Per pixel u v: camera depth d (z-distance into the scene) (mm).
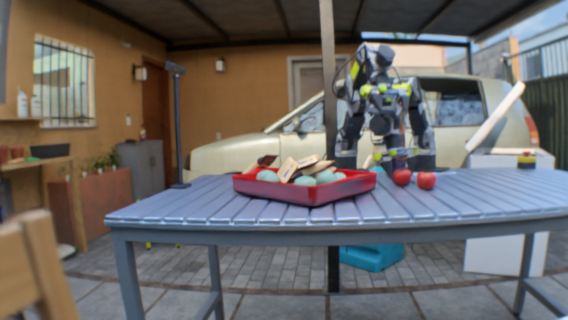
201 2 3806
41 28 2638
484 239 2022
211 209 890
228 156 3014
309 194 858
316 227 767
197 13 3968
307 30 5189
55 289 262
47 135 2830
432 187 1011
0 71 2198
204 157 3085
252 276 2317
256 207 901
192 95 5627
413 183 1180
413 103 1256
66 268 2337
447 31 4821
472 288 1866
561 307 1118
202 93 5607
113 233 837
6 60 2252
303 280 2227
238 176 1119
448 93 4082
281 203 939
